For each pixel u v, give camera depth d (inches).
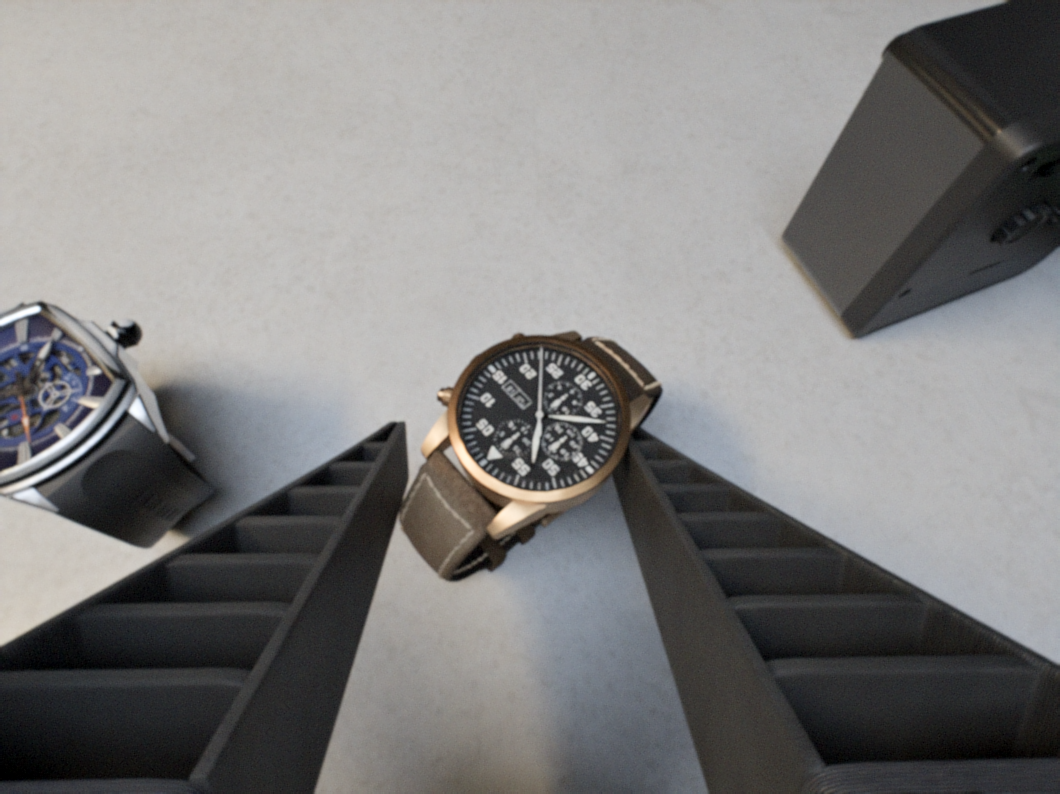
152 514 6.04
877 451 8.07
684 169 10.23
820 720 2.85
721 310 8.99
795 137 10.65
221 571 3.65
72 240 9.22
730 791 3.03
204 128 10.34
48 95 10.59
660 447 5.64
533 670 6.78
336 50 11.32
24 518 7.37
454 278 9.11
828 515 7.66
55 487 5.41
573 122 10.66
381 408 8.14
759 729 2.67
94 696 2.68
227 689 2.69
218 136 10.27
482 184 9.96
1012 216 6.98
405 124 10.52
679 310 8.97
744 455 7.99
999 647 2.96
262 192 9.75
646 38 11.73
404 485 6.18
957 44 6.34
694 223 9.72
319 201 9.70
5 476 5.24
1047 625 7.15
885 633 3.33
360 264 9.18
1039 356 8.79
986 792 2.15
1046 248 8.62
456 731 6.50
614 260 9.34
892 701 2.83
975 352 8.79
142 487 5.83
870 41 11.89
